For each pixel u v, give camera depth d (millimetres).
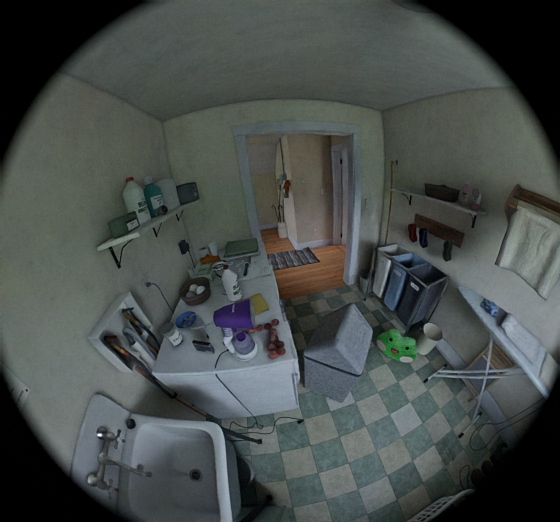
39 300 195
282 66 651
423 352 1232
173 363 644
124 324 610
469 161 659
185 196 1225
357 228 1999
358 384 1202
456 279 1047
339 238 3616
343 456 707
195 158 1330
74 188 349
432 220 1212
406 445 625
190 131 1184
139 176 846
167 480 288
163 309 1017
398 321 1700
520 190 307
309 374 1055
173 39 235
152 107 746
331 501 417
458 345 993
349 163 1669
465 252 924
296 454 778
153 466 292
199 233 1704
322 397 1166
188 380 635
